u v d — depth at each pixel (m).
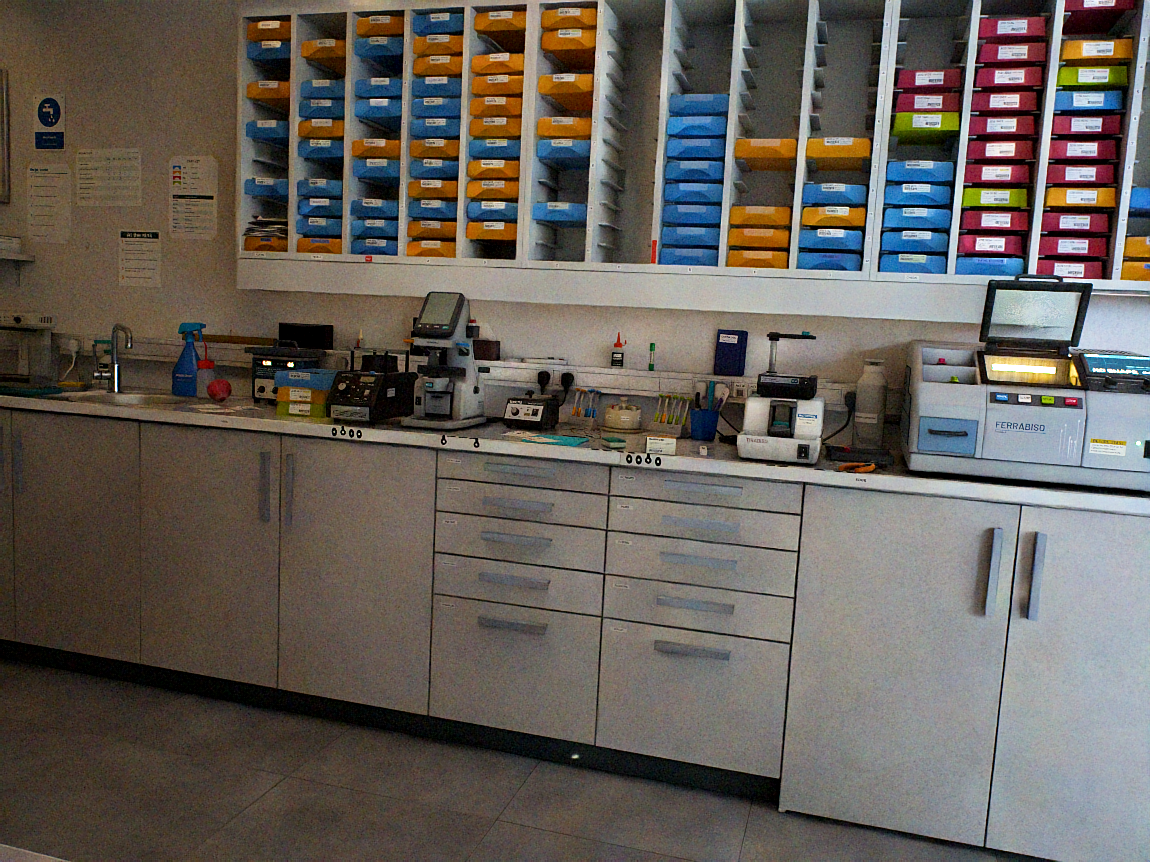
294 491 2.790
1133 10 2.380
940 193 2.508
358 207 2.986
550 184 2.924
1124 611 2.192
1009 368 2.452
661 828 2.385
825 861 2.274
